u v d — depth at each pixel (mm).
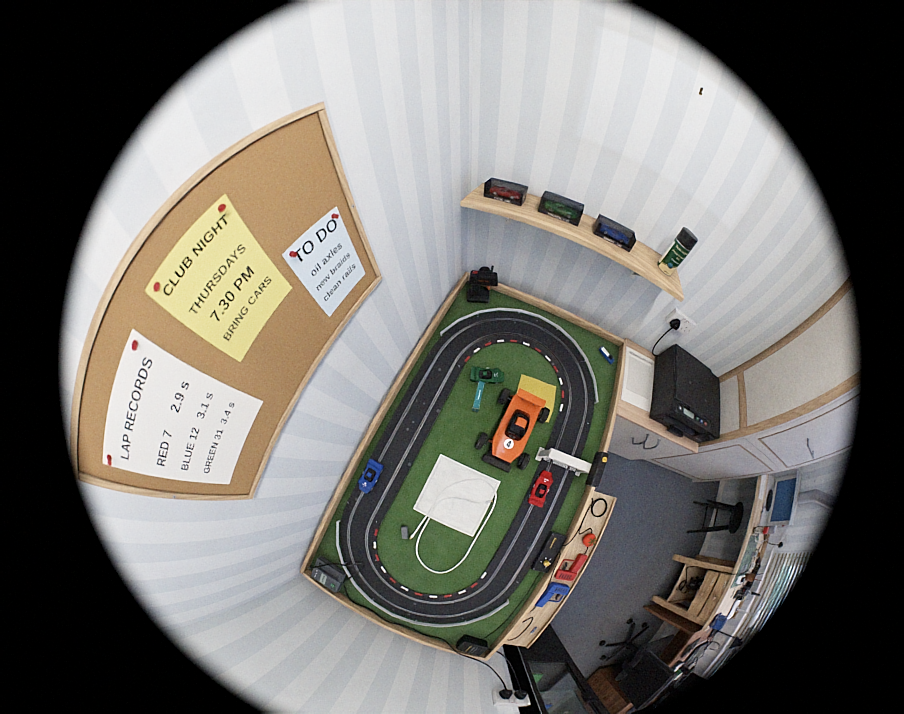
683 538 999
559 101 306
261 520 355
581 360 933
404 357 902
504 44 169
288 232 245
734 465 631
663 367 832
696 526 1013
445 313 1032
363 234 395
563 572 578
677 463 1048
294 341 355
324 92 126
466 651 398
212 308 177
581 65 162
